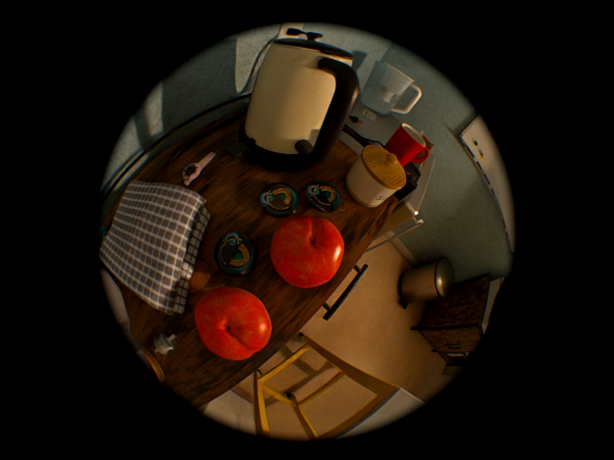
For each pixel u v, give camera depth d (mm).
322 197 277
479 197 571
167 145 264
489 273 671
